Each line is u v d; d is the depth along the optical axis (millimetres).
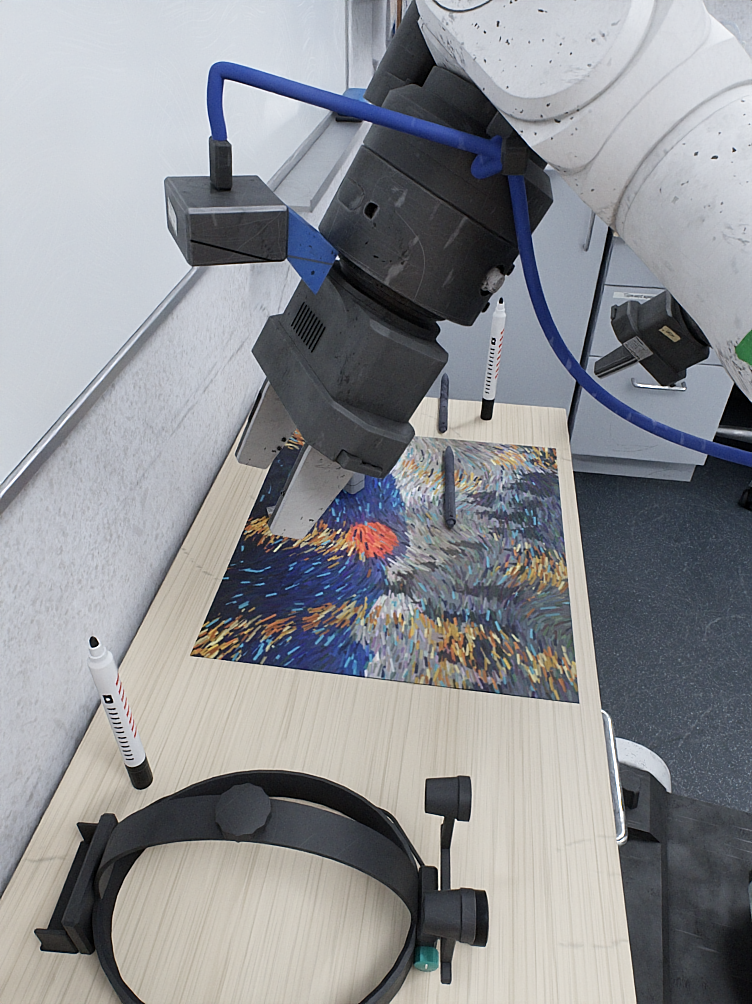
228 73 274
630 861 1099
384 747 559
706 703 1549
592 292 1782
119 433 609
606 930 460
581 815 519
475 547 735
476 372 1962
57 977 437
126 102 541
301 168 1018
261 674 612
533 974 441
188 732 568
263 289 993
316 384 342
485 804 525
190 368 754
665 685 1584
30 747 519
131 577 660
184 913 466
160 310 628
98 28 493
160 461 700
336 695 596
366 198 311
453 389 2004
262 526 757
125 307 572
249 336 950
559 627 654
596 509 2049
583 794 531
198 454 803
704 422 1959
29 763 520
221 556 723
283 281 1096
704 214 241
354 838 403
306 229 310
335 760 551
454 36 269
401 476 826
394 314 332
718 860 1123
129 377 617
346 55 1331
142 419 651
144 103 570
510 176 291
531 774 543
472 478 824
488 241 311
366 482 817
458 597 681
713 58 237
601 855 497
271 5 867
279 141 957
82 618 576
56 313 476
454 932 365
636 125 245
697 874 1106
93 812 517
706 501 2082
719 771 1426
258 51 835
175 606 670
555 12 245
